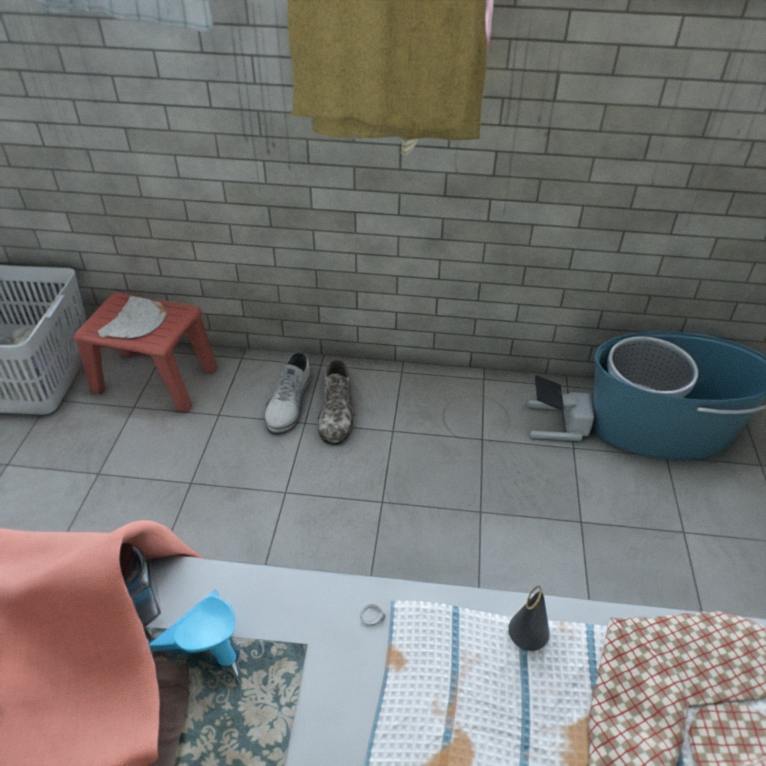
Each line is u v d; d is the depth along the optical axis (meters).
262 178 1.830
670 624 0.639
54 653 0.597
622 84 1.574
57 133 1.807
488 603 0.656
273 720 0.575
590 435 1.989
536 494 1.833
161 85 1.691
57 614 0.601
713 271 1.869
